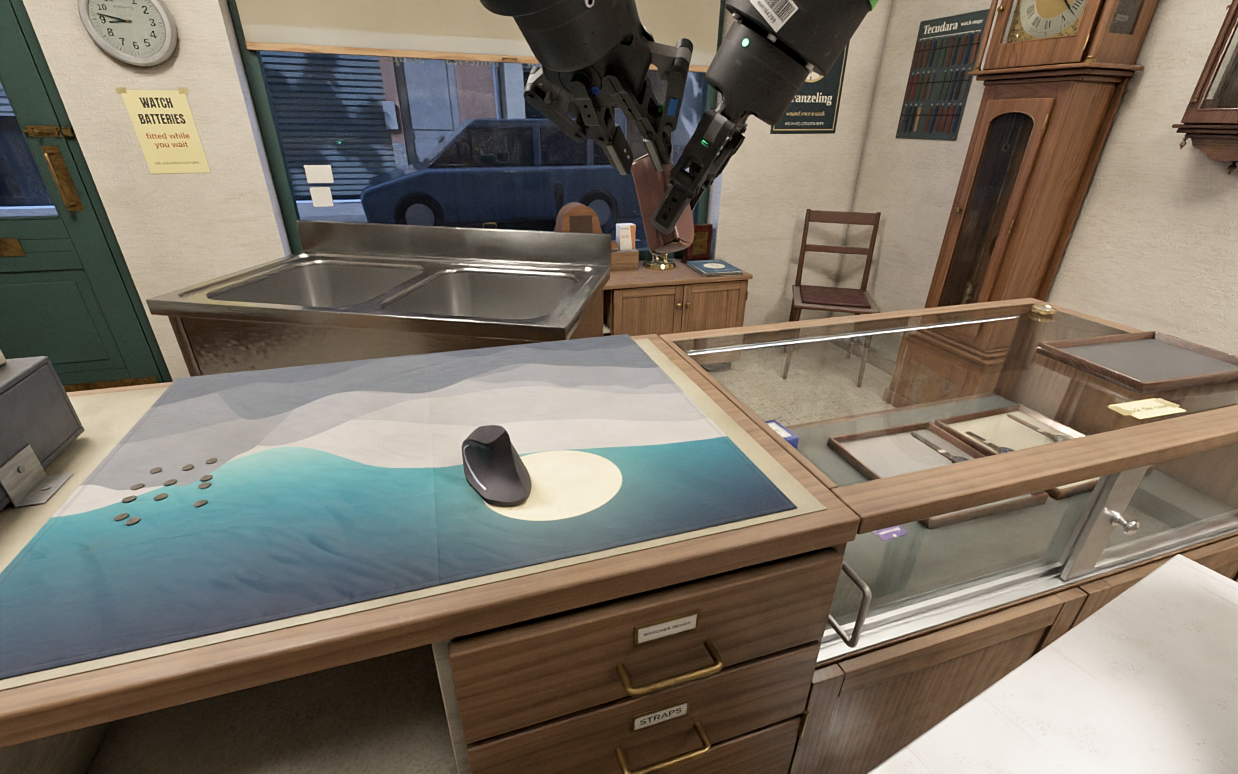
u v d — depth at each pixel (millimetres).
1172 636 536
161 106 2182
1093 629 542
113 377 2559
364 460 681
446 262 2043
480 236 2016
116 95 2129
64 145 2160
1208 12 1779
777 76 437
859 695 778
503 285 1987
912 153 2917
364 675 759
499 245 2022
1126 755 433
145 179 2266
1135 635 537
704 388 890
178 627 456
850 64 2990
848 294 3108
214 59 2172
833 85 3010
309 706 718
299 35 2313
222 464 668
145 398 820
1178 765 427
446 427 758
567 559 536
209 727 691
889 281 3181
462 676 507
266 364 1618
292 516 584
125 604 476
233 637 450
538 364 958
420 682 751
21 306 2340
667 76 386
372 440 724
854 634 661
